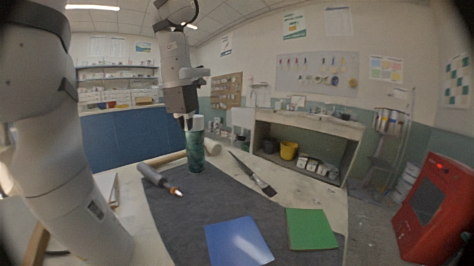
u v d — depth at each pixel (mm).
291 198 272
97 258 54
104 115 988
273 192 294
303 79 1627
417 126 554
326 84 1404
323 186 305
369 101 1031
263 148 1955
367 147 1129
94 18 928
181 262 119
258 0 1396
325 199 253
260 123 1892
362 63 976
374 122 1024
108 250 71
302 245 142
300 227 178
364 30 790
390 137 734
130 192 240
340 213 199
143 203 219
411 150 637
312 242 143
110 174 250
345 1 778
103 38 1520
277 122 1501
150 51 2552
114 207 179
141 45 2312
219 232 176
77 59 1215
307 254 128
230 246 151
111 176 244
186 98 244
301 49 1527
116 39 1775
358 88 1106
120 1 892
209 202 253
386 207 665
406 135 690
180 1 140
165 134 1671
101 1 678
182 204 237
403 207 403
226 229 183
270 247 152
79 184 63
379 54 765
